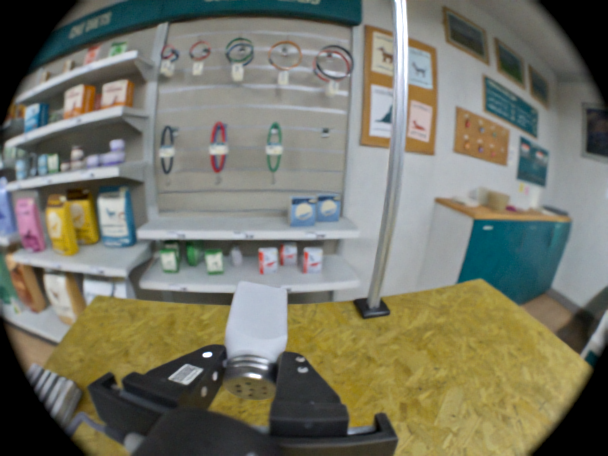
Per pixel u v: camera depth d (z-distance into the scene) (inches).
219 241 46.45
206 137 39.92
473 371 11.18
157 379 3.42
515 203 56.90
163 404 2.94
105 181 37.58
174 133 38.21
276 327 6.69
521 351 11.56
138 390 2.94
